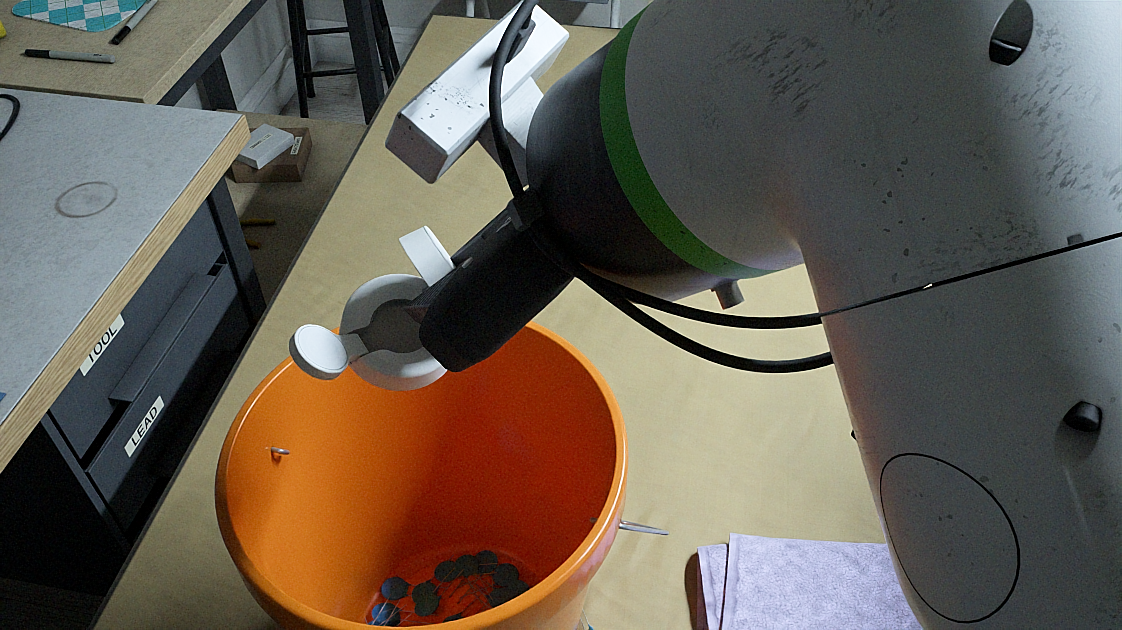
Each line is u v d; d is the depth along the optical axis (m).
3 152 1.149
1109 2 0.212
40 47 1.427
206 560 0.853
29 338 0.926
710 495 0.900
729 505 0.892
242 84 2.616
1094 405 0.205
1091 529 0.206
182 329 1.226
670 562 0.850
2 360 0.906
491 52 0.379
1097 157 0.207
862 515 0.884
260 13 2.663
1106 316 0.205
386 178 1.258
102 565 1.202
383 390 0.723
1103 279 0.205
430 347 0.383
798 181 0.251
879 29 0.221
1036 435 0.210
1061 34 0.209
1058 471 0.208
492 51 0.379
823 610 0.782
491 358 0.712
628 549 0.859
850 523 0.877
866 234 0.231
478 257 0.390
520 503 0.803
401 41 2.932
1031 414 0.210
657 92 0.282
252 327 1.416
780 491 0.903
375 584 0.825
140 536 0.871
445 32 1.536
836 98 0.231
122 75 1.369
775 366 0.328
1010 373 0.212
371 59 2.203
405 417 0.748
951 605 0.231
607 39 1.517
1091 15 0.210
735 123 0.261
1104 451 0.205
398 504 0.801
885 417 0.239
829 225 0.242
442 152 0.353
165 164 1.130
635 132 0.292
